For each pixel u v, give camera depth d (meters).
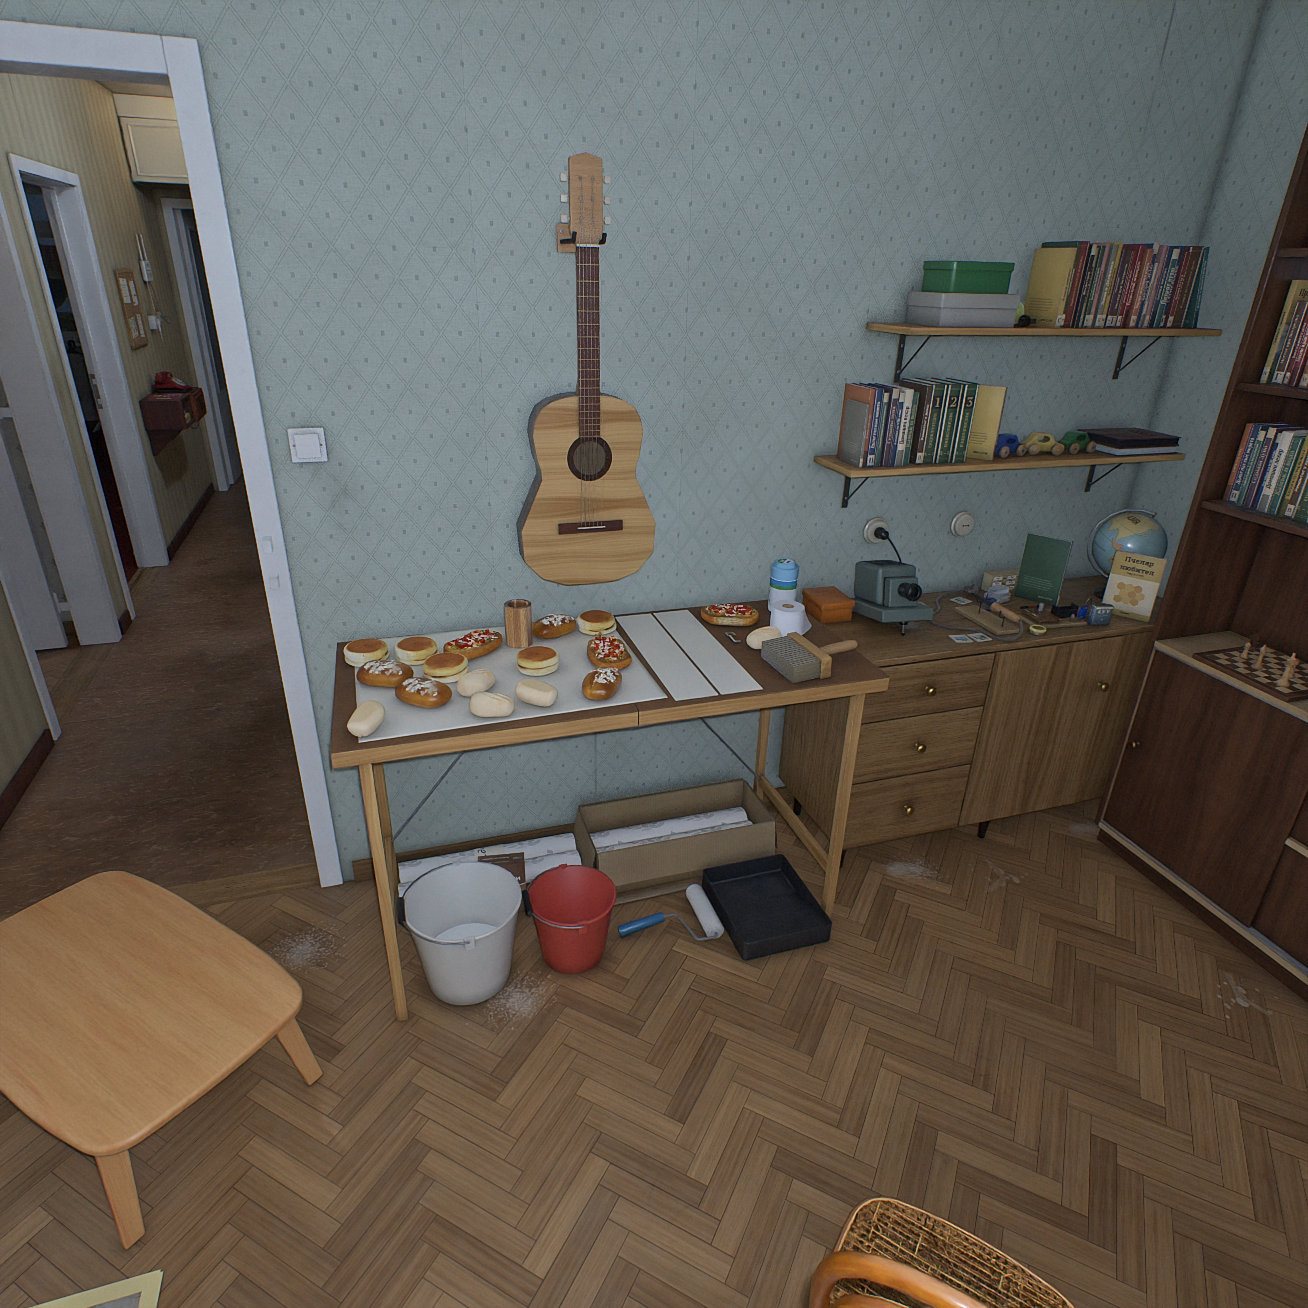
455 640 2.076
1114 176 2.322
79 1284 1.495
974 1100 1.873
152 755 3.093
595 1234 1.594
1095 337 2.521
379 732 1.732
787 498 2.420
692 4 1.836
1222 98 2.326
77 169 4.235
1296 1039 2.047
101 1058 1.594
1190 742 2.370
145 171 5.256
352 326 1.889
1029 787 2.617
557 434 2.013
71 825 2.701
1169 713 2.425
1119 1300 1.512
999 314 2.175
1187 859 2.422
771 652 2.058
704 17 1.854
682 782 2.735
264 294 1.811
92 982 1.760
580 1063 1.936
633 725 1.859
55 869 2.505
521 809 2.580
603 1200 1.652
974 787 2.537
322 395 1.928
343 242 1.817
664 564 2.384
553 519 2.097
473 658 2.056
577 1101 1.848
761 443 2.323
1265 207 2.307
